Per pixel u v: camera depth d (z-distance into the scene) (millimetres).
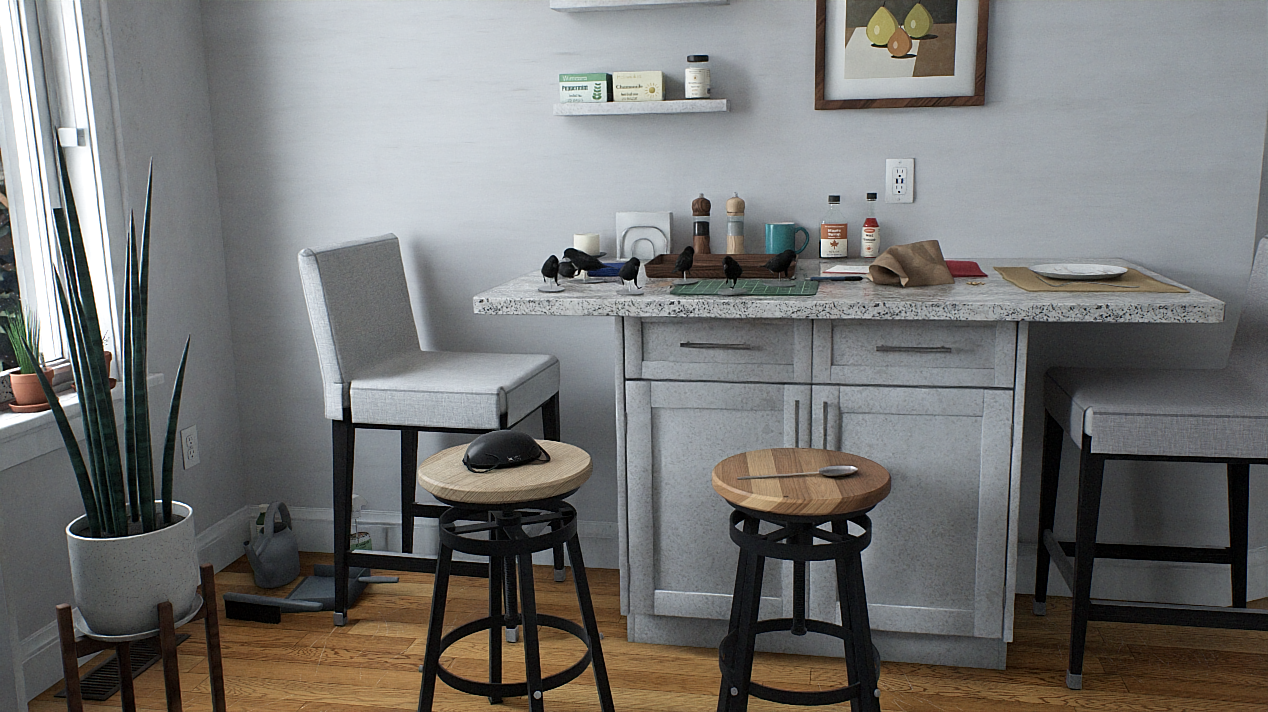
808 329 2383
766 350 2417
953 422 2369
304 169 3111
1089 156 2707
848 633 2234
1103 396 2378
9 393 1551
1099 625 2745
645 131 2904
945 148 2768
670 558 2556
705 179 2898
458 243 3066
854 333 2372
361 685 2503
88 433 2109
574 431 3108
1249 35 2591
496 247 3047
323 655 2655
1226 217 2675
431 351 3033
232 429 3273
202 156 3098
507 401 2581
